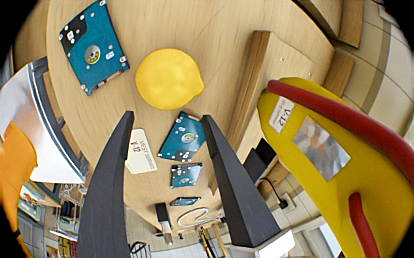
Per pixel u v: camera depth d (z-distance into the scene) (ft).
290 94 0.423
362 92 0.486
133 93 0.436
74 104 0.322
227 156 0.222
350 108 0.209
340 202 0.235
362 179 0.170
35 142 0.315
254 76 0.488
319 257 0.774
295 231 1.181
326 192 0.301
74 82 0.272
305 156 0.401
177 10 0.284
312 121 0.357
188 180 0.994
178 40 0.368
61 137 0.568
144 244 2.922
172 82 0.289
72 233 1.604
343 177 0.242
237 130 0.680
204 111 0.631
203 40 0.397
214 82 0.541
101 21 0.184
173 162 0.808
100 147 0.516
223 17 0.346
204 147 0.816
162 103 0.329
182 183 0.993
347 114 0.214
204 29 0.366
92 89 0.337
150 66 0.266
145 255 3.883
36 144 0.329
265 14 0.358
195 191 1.242
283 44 0.434
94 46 0.231
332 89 0.766
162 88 0.290
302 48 0.528
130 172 0.724
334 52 0.605
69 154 0.671
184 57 0.298
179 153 0.737
